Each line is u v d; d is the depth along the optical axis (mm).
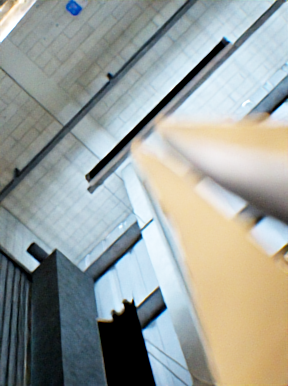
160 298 6527
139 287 7283
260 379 116
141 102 8428
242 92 8380
